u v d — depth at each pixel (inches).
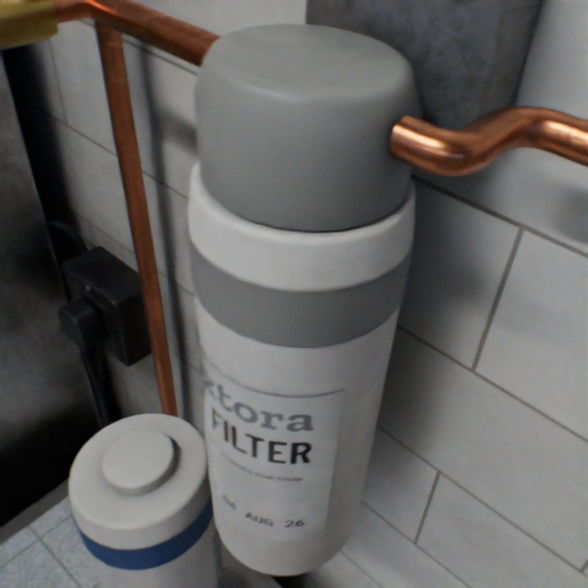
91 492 14.56
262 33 8.17
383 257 8.34
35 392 24.51
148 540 14.35
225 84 7.05
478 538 15.67
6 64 20.59
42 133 21.24
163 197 17.95
